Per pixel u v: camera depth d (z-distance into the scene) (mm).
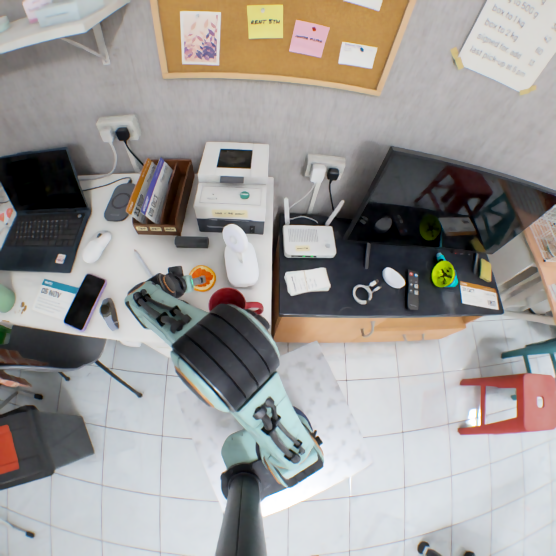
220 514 989
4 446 607
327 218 1094
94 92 598
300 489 575
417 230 909
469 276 1049
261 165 713
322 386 703
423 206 791
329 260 1008
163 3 419
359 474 1129
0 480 539
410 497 1076
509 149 744
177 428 1153
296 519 1009
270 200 850
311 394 691
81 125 688
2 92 518
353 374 1360
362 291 966
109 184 823
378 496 1078
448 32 462
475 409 1305
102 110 655
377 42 507
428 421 1267
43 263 657
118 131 669
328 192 1014
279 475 336
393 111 687
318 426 654
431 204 780
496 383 1111
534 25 379
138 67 558
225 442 465
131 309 346
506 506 1027
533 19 367
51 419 833
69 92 581
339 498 1068
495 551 895
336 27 484
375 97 653
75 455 863
